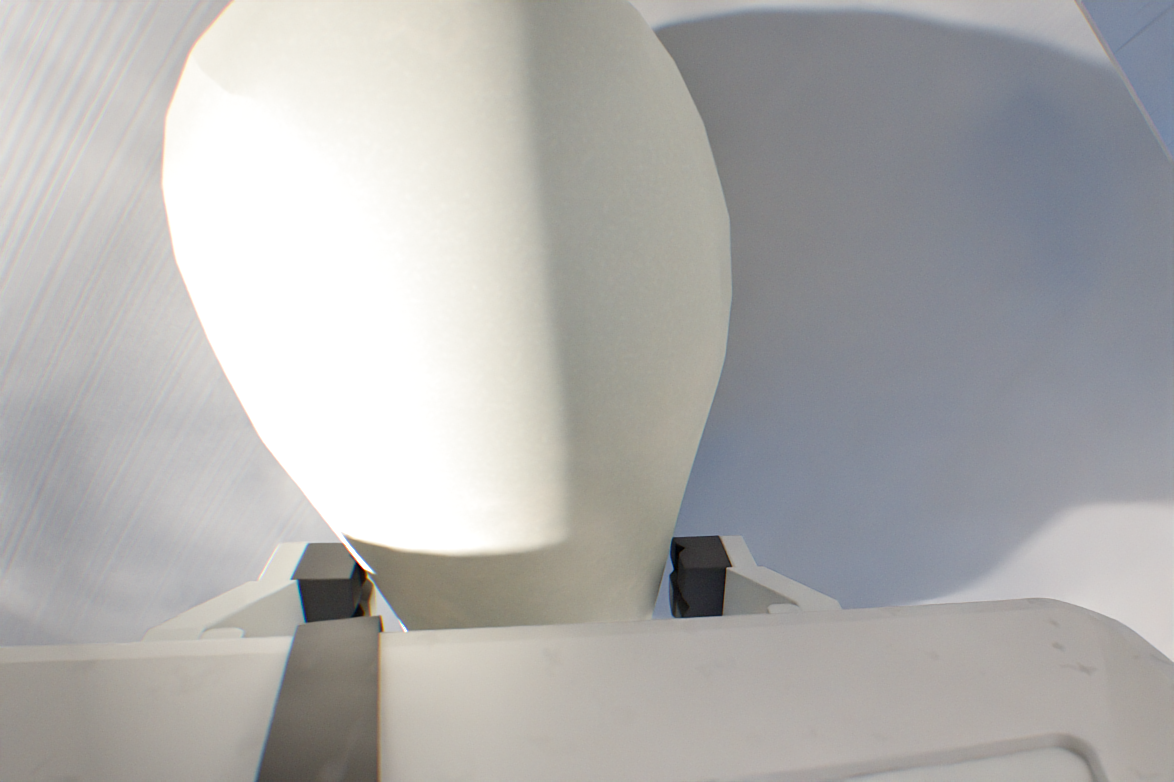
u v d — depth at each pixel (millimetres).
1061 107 166
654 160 95
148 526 158
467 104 79
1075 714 117
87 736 76
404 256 80
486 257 83
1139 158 179
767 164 156
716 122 148
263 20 75
